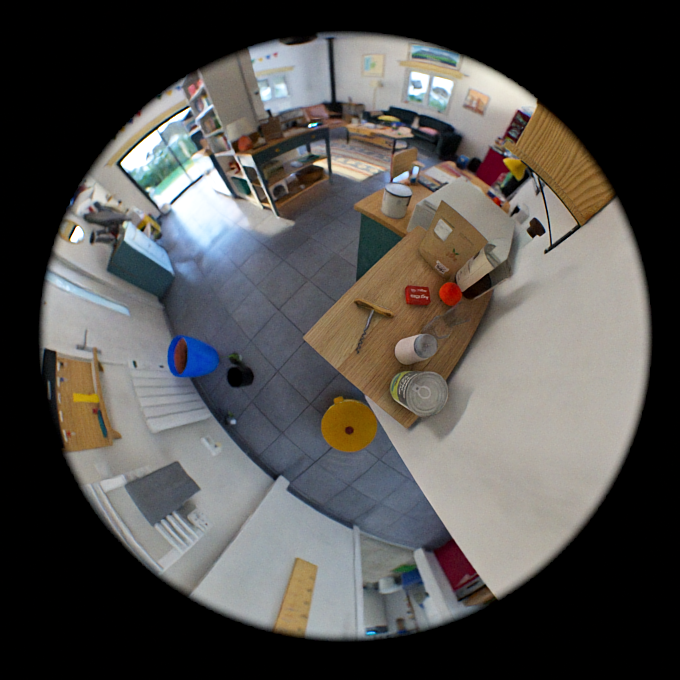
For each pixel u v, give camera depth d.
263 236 1.422
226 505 0.483
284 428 1.103
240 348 1.217
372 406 0.752
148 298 1.072
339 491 0.996
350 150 1.819
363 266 0.972
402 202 0.468
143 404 0.454
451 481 0.142
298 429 1.102
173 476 0.338
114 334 0.481
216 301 1.300
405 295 0.384
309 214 1.461
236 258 1.382
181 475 0.381
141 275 0.921
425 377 0.247
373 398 0.343
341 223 1.425
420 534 0.836
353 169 1.649
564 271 0.123
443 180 0.633
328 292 1.287
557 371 0.098
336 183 1.575
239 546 0.272
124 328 0.613
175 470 0.374
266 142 0.730
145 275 0.973
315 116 1.514
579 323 0.079
